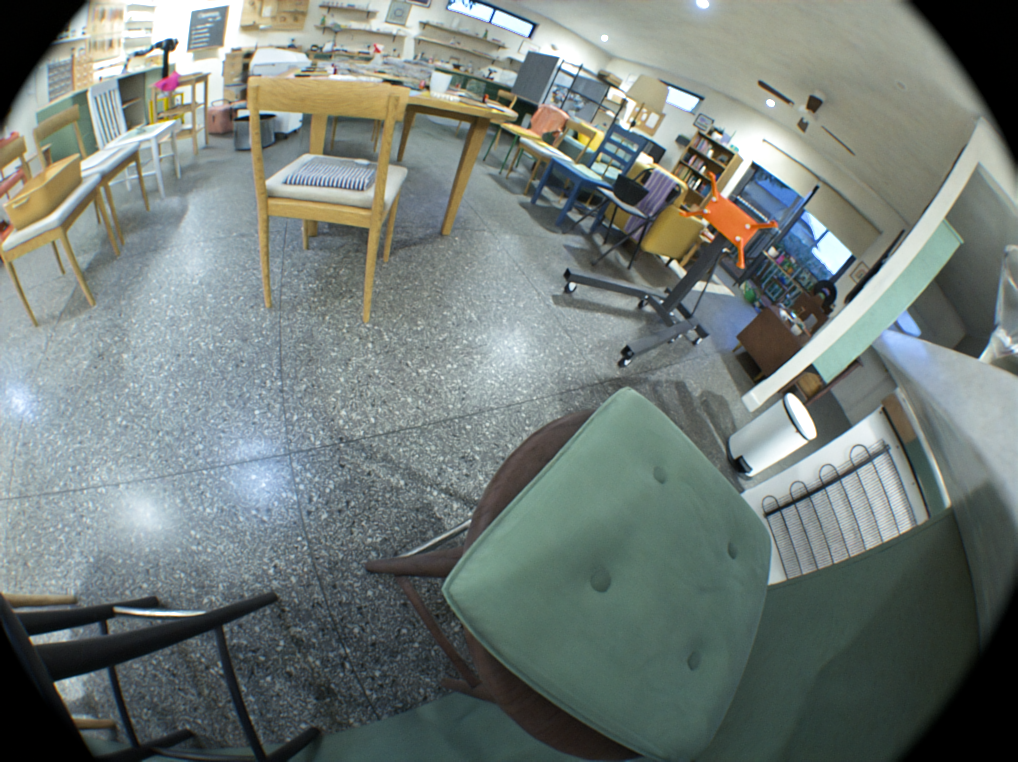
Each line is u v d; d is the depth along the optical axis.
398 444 0.889
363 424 0.885
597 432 0.250
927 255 0.664
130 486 0.472
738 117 3.119
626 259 2.475
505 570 0.161
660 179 1.894
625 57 4.148
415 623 0.612
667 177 1.841
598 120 5.397
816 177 2.490
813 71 1.028
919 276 0.749
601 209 2.419
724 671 0.141
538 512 0.191
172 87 0.934
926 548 0.115
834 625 0.165
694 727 0.110
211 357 0.796
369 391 0.957
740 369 2.103
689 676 0.140
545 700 0.133
